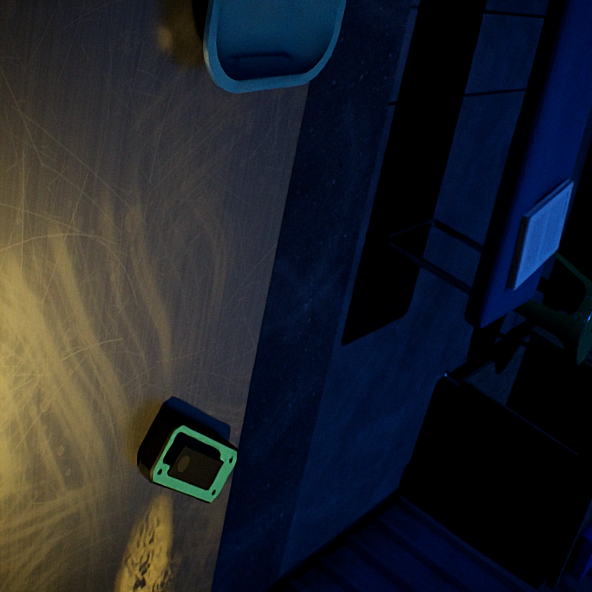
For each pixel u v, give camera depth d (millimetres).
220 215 578
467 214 3203
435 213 2982
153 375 587
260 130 577
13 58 402
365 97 2355
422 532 3595
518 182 2331
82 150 461
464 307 3540
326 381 2821
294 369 2625
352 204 2520
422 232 2958
